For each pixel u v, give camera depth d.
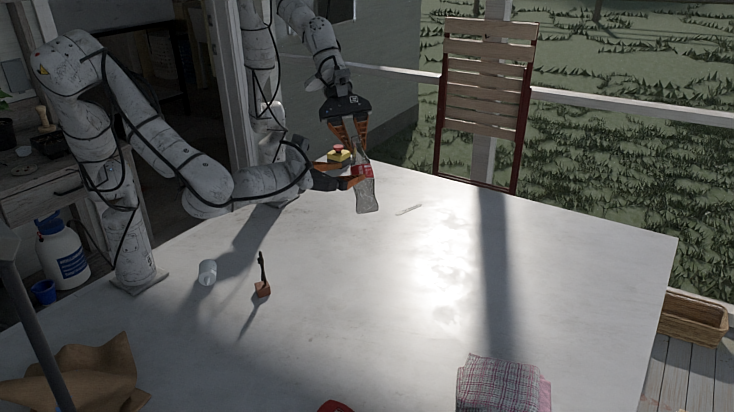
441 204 1.694
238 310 1.241
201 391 1.024
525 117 2.216
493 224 1.574
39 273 2.210
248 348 1.127
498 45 2.155
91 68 0.844
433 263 1.398
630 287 1.289
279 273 1.371
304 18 1.283
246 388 1.029
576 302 1.242
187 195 0.855
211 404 0.996
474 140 2.466
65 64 0.814
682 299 2.195
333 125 1.166
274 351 1.117
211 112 4.893
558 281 1.317
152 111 0.860
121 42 5.975
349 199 1.738
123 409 0.964
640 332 1.147
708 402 1.837
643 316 1.193
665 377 1.941
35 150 1.822
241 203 0.914
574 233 1.519
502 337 1.142
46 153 1.710
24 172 1.628
